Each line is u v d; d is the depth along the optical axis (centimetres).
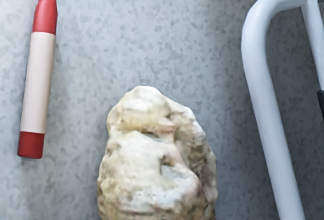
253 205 30.5
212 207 25.4
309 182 32.6
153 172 23.5
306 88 33.6
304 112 33.3
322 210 32.7
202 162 25.4
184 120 25.3
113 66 27.8
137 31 28.8
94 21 27.7
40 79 24.9
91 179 26.4
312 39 23.8
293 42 33.7
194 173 25.4
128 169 23.6
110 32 28.1
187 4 30.5
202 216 23.6
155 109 25.1
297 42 33.9
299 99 33.2
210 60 30.7
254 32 22.0
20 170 24.9
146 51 28.9
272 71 32.6
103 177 24.7
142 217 23.1
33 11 26.3
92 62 27.3
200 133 25.2
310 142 33.1
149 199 23.0
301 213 21.5
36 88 24.8
